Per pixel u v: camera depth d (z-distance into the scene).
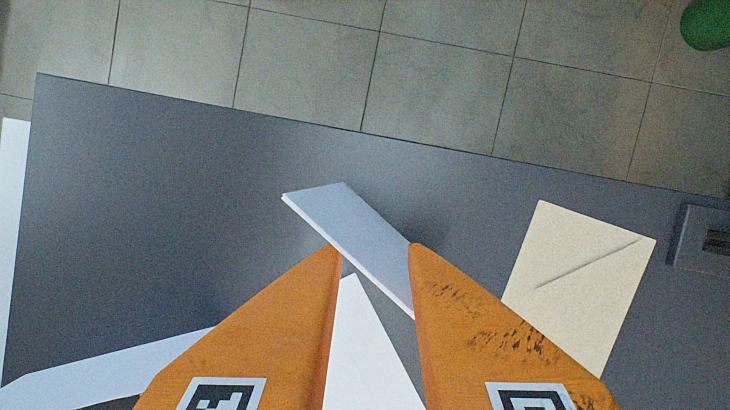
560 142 1.182
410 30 1.181
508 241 0.379
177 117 0.387
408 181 0.380
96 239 0.402
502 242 0.379
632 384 0.383
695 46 1.126
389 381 0.394
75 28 1.237
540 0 1.155
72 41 1.241
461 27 1.172
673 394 0.381
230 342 0.110
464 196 0.378
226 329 0.116
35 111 0.395
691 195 0.366
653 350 0.379
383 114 1.205
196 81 1.229
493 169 0.374
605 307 0.375
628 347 0.380
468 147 1.198
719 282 0.371
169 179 0.393
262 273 0.395
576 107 1.172
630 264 0.371
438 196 0.379
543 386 0.093
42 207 0.402
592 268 0.373
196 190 0.392
